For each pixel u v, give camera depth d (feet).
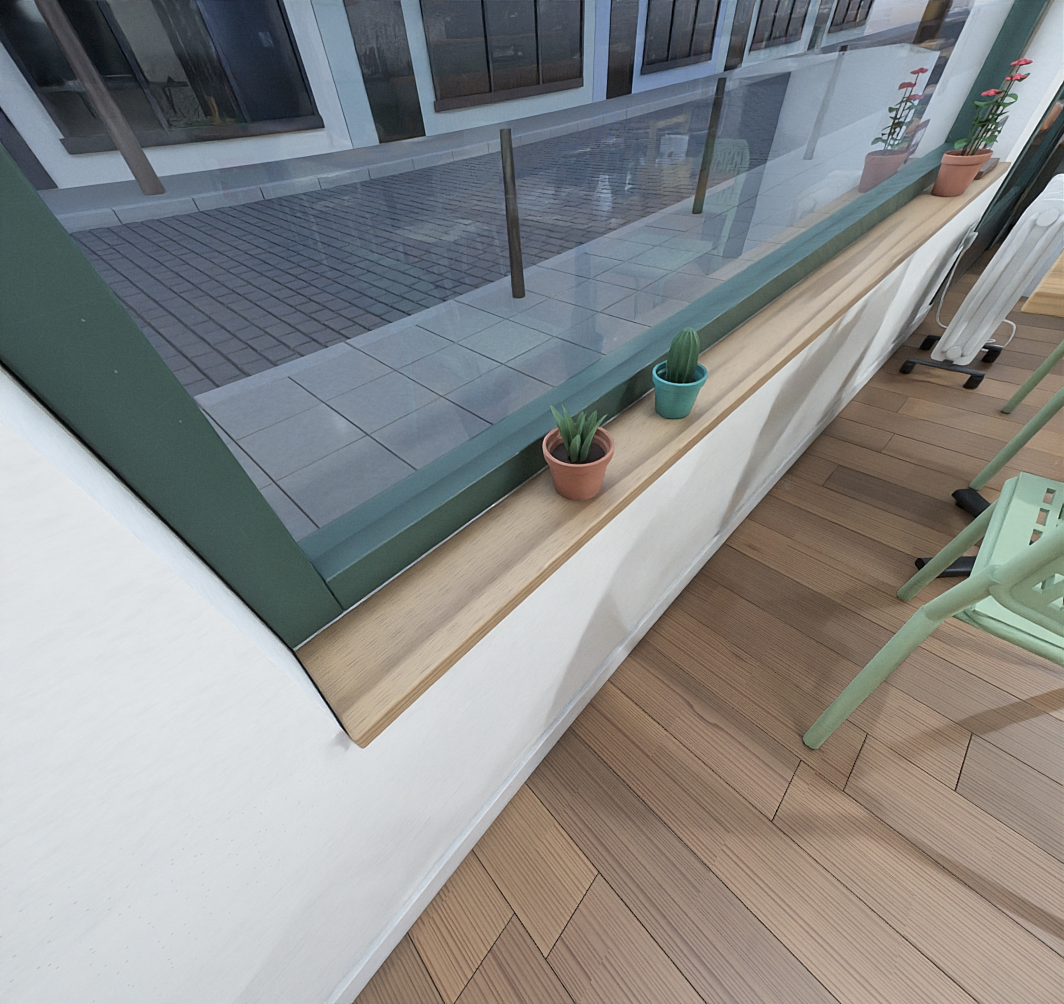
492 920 2.658
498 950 2.577
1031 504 2.706
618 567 2.611
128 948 1.181
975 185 4.935
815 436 5.428
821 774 3.071
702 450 2.721
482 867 2.817
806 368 3.618
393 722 1.586
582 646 2.809
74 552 0.705
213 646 0.942
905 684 3.452
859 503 4.753
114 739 0.891
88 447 0.974
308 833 1.521
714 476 3.202
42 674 0.755
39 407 0.846
